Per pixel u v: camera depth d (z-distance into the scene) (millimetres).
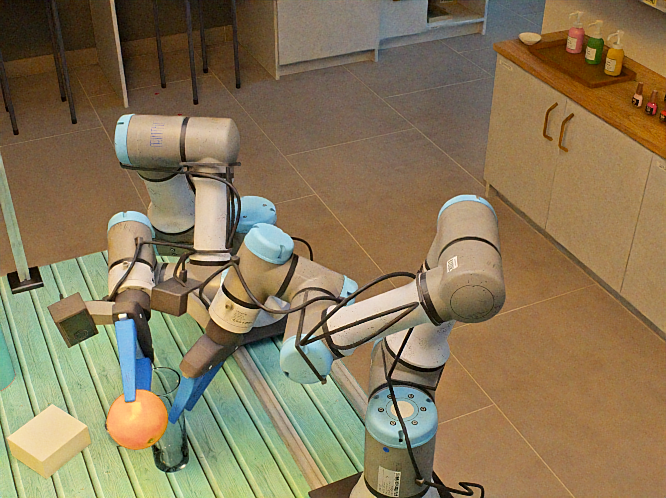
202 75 4275
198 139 1253
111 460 1309
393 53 4517
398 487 1096
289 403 1411
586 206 2768
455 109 3978
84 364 1483
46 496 1252
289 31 4103
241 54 4495
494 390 2483
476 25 4741
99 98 4056
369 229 3161
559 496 2173
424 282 989
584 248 2829
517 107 2986
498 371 2548
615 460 2269
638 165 2501
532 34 3022
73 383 1445
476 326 2716
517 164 3069
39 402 1408
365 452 1112
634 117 2535
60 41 3620
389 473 1085
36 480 1276
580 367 2563
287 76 4269
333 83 4204
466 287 957
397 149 3660
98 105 3994
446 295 969
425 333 1123
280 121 3867
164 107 3979
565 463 2261
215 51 4527
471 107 3997
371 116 3913
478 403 2440
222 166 1267
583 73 2784
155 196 1367
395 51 4540
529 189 3038
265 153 3625
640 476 2225
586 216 2780
